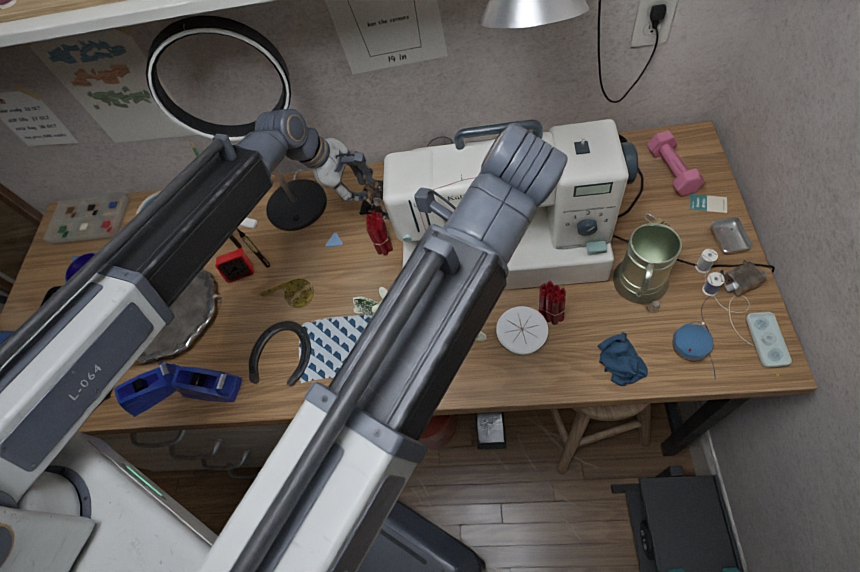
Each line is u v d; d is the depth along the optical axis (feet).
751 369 2.930
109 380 1.971
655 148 3.646
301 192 4.050
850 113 2.484
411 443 1.288
